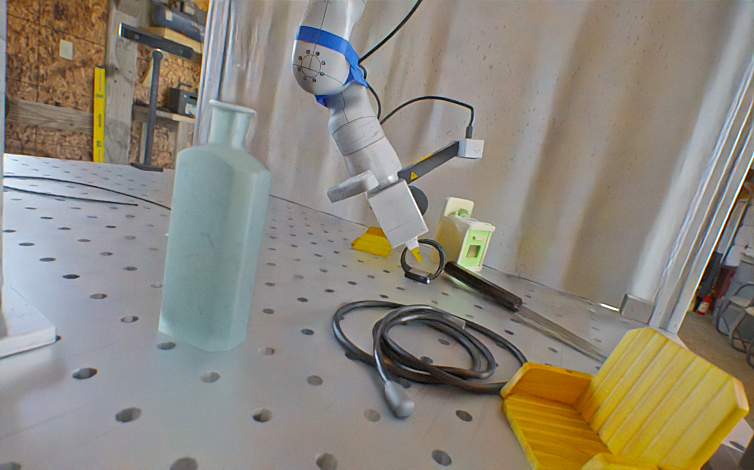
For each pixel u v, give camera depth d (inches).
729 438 12.46
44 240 15.76
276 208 35.39
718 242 374.31
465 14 30.23
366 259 24.41
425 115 32.97
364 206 36.89
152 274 14.87
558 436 10.04
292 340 12.32
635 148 25.40
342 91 20.60
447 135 31.60
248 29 42.78
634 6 24.72
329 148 37.87
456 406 10.78
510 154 29.55
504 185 29.94
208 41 43.29
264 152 42.45
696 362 8.99
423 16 32.04
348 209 37.29
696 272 22.69
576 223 27.15
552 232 28.34
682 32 23.68
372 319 15.38
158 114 115.69
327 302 16.06
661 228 24.92
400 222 20.47
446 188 32.02
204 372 9.75
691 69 23.45
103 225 19.32
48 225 17.57
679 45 23.78
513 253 29.52
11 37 95.21
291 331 12.89
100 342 10.00
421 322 16.03
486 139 30.40
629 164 25.64
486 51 29.60
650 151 24.84
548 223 28.47
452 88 31.10
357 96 20.26
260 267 18.44
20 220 17.39
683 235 23.10
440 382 11.62
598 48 26.09
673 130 24.09
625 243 25.88
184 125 117.26
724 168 21.71
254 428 8.28
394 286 20.24
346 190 19.22
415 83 32.99
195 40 126.17
